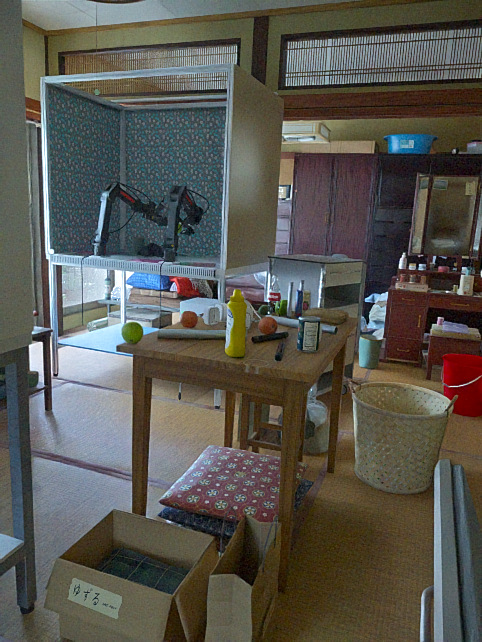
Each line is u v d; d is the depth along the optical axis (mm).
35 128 4063
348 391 3277
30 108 3826
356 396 2303
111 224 3775
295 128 4538
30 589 1383
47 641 1307
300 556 1684
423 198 4038
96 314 5089
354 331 3183
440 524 516
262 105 2940
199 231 3663
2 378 2642
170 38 3577
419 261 5278
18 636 1317
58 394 3044
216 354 1473
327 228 5549
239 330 1433
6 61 1088
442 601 410
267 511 1636
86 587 1229
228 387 1451
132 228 3874
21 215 1178
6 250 1148
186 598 1212
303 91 3325
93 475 2136
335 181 5423
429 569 1651
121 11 3444
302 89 3325
